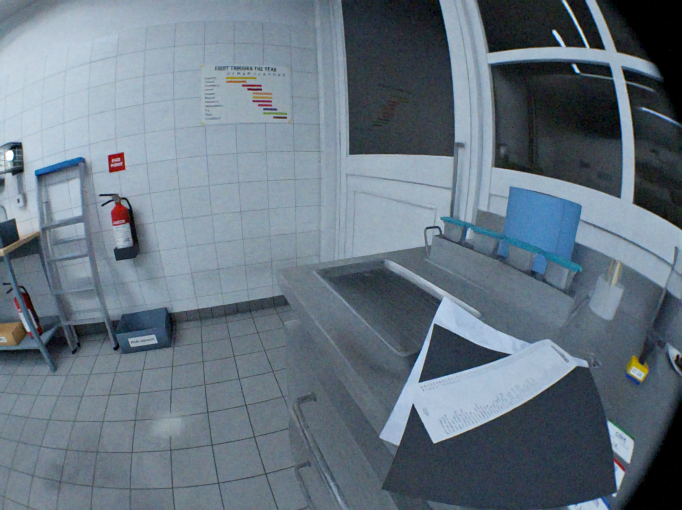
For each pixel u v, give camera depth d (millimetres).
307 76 1524
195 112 1411
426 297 395
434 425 178
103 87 1136
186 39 1191
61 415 909
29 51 741
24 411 822
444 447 155
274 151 1661
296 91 1547
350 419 304
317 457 290
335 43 1364
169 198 1555
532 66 1946
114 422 974
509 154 2457
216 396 1228
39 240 1273
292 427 631
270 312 2012
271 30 1321
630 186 200
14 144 932
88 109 1154
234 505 679
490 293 384
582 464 63
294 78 1507
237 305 1975
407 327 324
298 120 1629
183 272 1756
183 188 1563
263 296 2024
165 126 1383
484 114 659
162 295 1761
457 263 477
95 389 1155
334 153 1711
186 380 1324
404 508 172
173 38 1160
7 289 1273
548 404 150
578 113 371
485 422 164
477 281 428
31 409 859
